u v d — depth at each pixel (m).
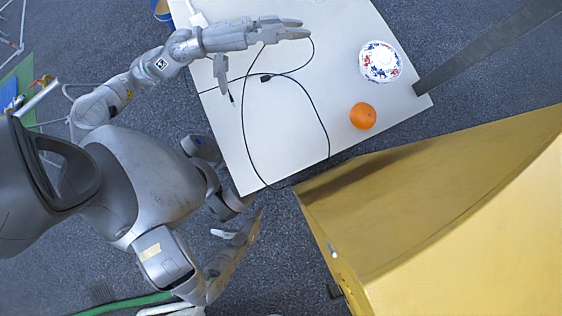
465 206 0.164
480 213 0.146
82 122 0.286
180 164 0.437
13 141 0.111
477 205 0.153
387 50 0.480
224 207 0.671
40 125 1.141
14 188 0.104
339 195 0.496
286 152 0.544
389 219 0.234
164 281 0.269
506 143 0.229
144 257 0.260
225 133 0.550
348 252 0.207
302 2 0.594
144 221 0.272
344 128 0.550
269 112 0.555
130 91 0.389
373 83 0.564
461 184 0.210
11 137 0.111
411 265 0.142
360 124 0.511
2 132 0.108
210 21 0.588
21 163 0.111
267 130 0.550
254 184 0.535
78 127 0.285
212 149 0.803
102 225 0.252
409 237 0.174
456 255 0.142
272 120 0.553
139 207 0.273
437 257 0.142
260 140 0.547
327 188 0.676
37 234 0.131
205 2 0.597
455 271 0.140
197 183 0.469
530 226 0.143
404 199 0.268
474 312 0.135
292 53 0.574
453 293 0.138
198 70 0.570
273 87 0.563
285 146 0.546
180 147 0.695
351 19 0.587
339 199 0.457
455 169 0.262
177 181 0.361
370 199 0.348
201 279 0.348
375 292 0.140
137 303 1.233
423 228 0.174
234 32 0.303
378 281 0.141
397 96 0.560
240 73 0.568
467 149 0.309
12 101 1.335
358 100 0.558
